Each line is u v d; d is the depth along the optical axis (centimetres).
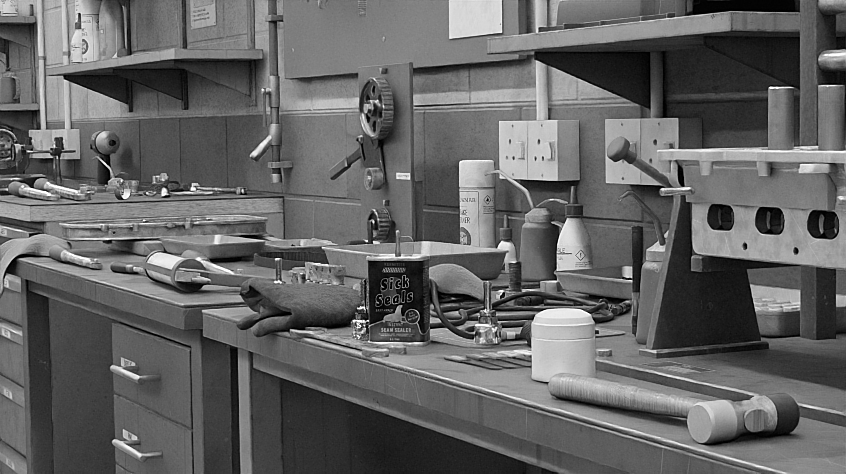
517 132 302.9
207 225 370.5
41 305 375.8
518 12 303.4
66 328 396.7
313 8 388.0
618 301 255.9
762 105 246.5
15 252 365.3
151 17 509.8
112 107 552.0
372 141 338.6
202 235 370.3
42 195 411.1
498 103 318.5
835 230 159.1
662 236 204.9
